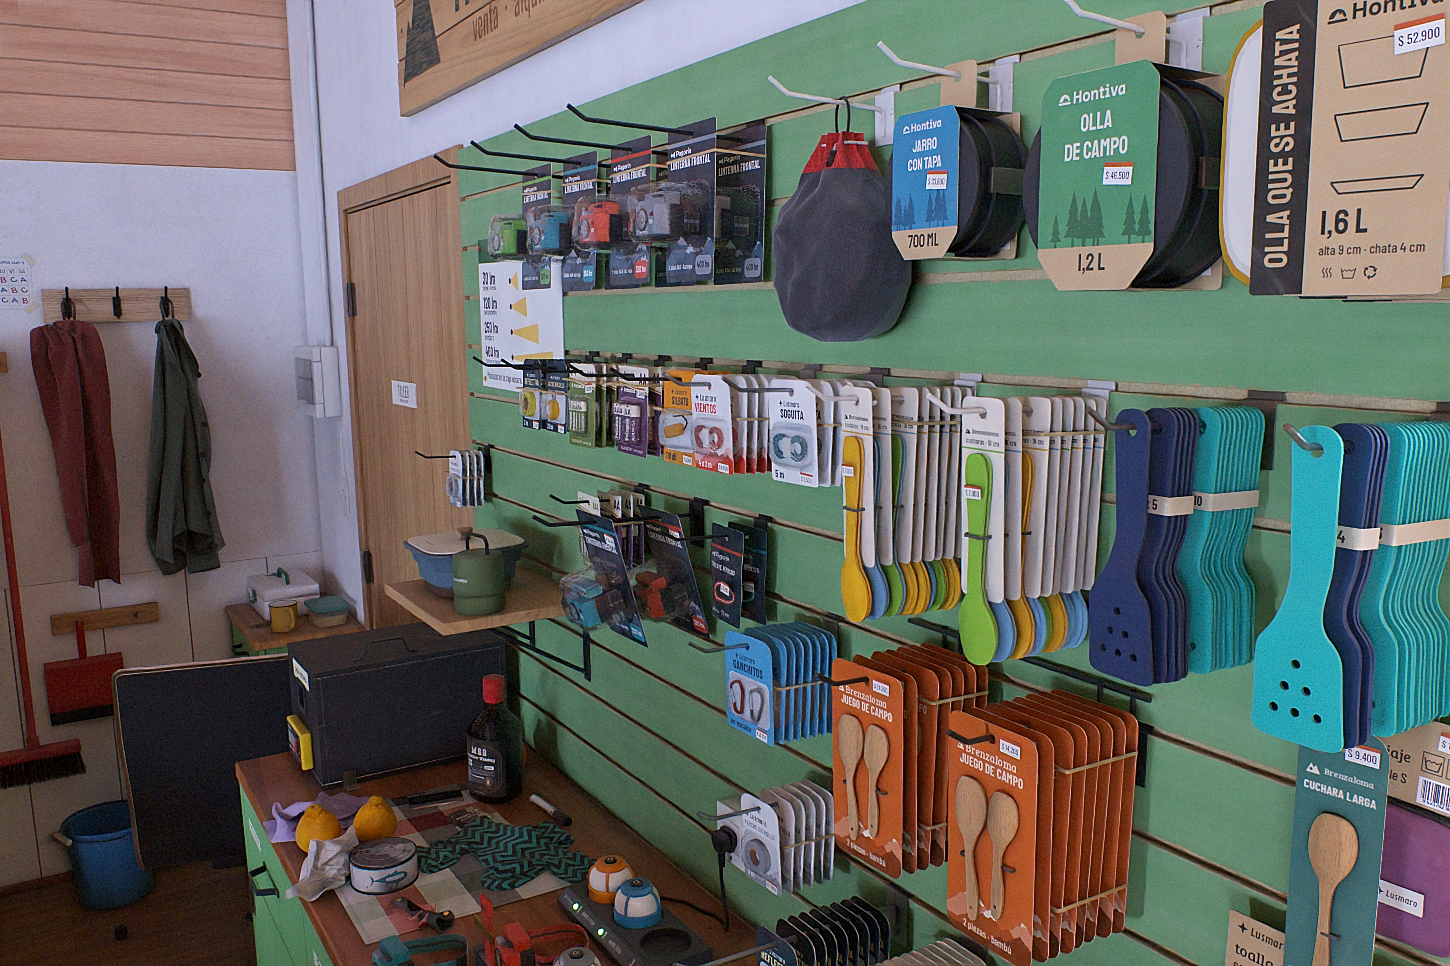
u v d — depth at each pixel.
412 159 2.629
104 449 3.359
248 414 3.656
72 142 3.293
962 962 1.197
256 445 3.682
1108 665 0.836
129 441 3.478
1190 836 0.972
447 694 2.198
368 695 2.114
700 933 1.600
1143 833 1.030
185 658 3.645
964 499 0.971
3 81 3.180
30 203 3.256
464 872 1.780
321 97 3.282
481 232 2.245
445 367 2.567
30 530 3.362
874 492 1.091
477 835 1.872
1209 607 0.831
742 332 1.488
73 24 3.255
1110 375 0.998
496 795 2.014
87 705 3.462
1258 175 0.685
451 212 2.438
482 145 2.197
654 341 1.691
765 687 1.302
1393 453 0.705
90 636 3.486
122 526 3.497
